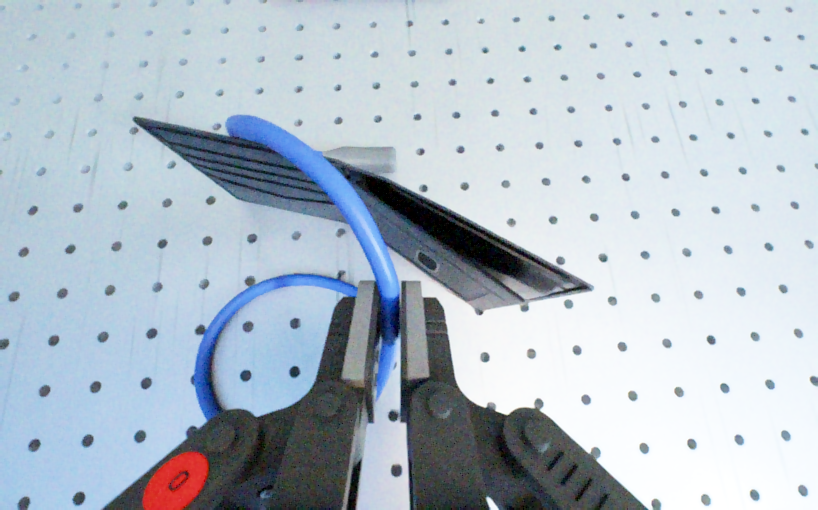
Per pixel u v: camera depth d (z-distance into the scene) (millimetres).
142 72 192
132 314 159
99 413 148
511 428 58
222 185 150
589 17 210
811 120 194
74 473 142
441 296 164
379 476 145
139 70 192
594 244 173
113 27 199
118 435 146
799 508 145
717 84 199
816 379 160
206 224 171
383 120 188
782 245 175
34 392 150
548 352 159
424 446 55
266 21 203
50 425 147
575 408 153
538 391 155
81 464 143
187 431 149
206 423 57
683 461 149
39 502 140
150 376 152
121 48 196
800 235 177
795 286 170
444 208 101
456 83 197
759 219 178
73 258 165
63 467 143
